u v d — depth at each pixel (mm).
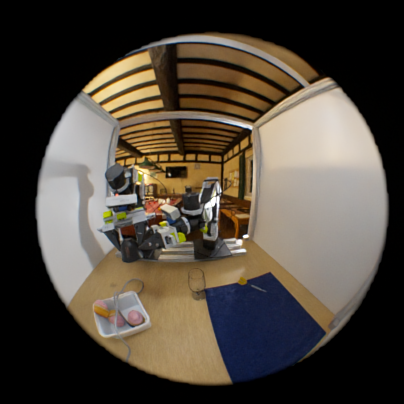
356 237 91
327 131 150
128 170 258
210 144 3541
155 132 2278
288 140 382
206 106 1433
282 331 113
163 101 923
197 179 4599
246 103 1231
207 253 565
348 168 116
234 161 3385
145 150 3557
